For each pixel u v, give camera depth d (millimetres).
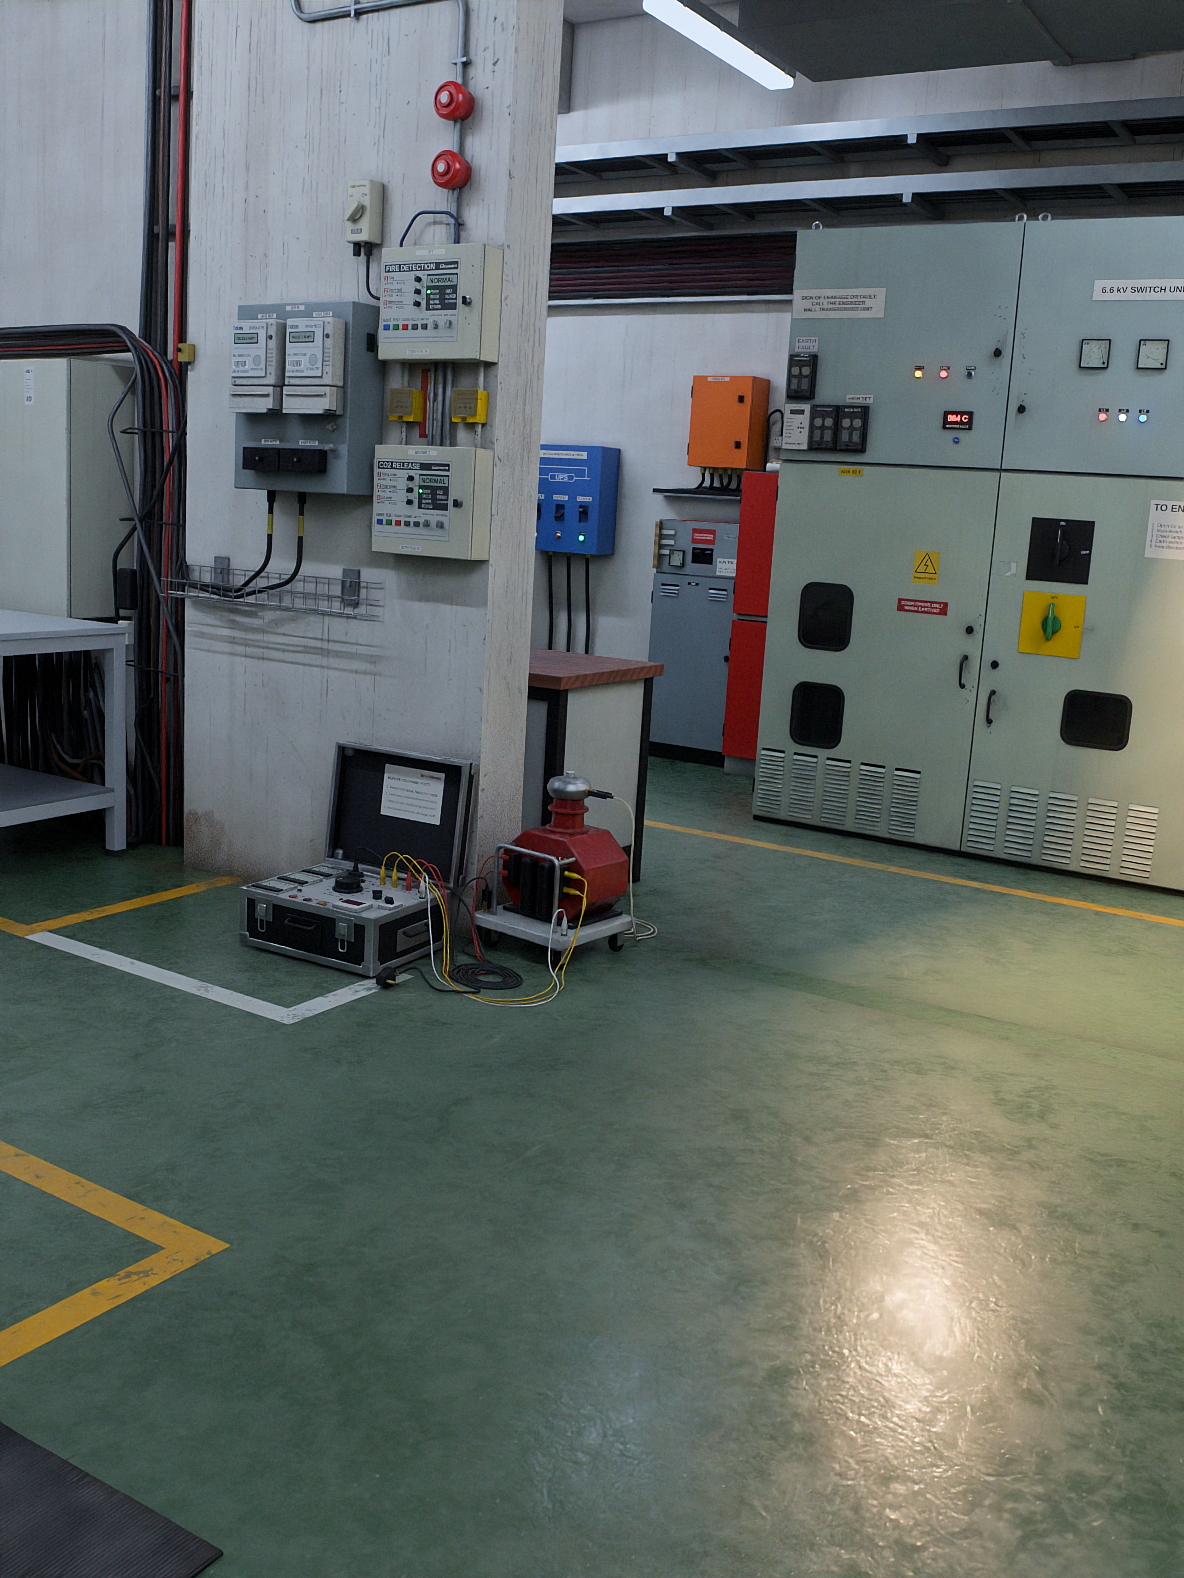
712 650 7145
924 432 5427
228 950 3964
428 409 4035
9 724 5338
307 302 4031
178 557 4888
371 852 4154
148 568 4886
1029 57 5282
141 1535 1717
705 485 7410
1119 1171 2897
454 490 3910
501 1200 2641
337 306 3973
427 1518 1792
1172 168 5640
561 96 7450
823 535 5700
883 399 5494
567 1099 3109
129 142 4944
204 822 4749
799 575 5778
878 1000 3867
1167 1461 1976
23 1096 2948
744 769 7041
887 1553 1772
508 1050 3367
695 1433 1994
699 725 7240
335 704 4370
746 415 7018
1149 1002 3969
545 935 3928
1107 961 4332
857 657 5693
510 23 3731
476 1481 1868
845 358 5552
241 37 4226
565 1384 2092
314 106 4113
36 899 4324
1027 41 5106
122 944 3957
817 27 5123
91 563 5045
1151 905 5023
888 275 5417
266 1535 1742
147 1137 2802
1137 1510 1870
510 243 3853
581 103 7491
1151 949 4484
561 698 4359
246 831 4649
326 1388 2046
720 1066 3344
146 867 4758
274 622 4461
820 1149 2931
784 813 5954
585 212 7099
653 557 7242
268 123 4213
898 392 5459
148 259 4820
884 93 6638
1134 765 5178
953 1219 2661
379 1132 2892
